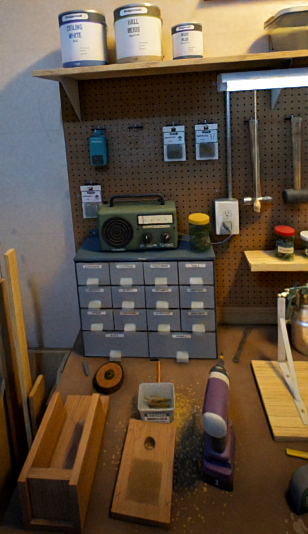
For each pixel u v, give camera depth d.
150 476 0.723
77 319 1.312
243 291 1.193
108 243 1.066
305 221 1.134
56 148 1.217
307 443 0.788
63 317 1.317
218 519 0.655
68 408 0.901
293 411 0.852
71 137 1.173
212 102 1.107
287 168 1.114
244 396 0.922
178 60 0.886
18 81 1.194
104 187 1.188
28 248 1.288
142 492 0.695
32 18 1.156
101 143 1.115
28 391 1.125
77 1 1.132
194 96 1.110
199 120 1.120
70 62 0.963
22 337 1.103
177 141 1.118
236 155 1.125
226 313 1.217
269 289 1.183
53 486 0.646
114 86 1.131
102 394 0.957
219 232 1.123
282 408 0.862
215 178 1.143
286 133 1.098
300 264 1.038
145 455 0.768
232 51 1.106
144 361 1.070
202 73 1.096
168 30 1.117
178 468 0.751
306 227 1.137
